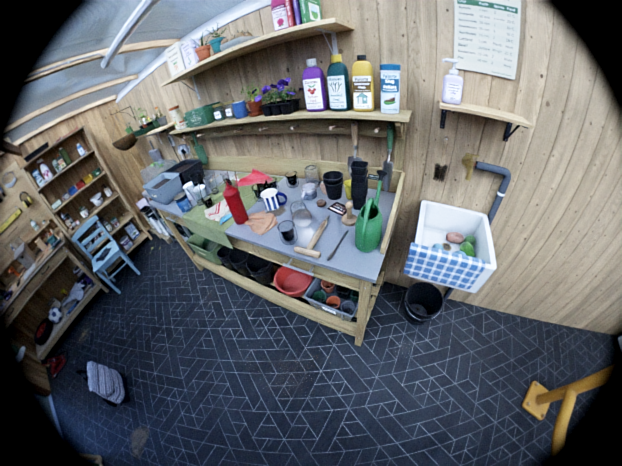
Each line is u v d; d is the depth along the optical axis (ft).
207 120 4.001
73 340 4.607
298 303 4.818
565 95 1.339
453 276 2.730
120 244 8.121
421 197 3.641
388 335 4.622
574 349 2.749
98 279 6.314
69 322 4.752
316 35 2.512
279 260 3.432
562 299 3.037
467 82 2.076
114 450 2.269
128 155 7.579
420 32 1.922
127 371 4.096
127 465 2.082
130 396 3.549
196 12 2.385
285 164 4.344
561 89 1.333
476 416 2.749
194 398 3.758
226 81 3.726
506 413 2.534
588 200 1.817
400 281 5.466
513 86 1.749
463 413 2.894
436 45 1.954
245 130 4.175
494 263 2.365
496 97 1.982
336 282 3.070
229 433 3.188
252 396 3.852
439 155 2.986
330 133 3.425
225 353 4.673
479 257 2.867
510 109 1.965
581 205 1.945
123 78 4.313
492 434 2.328
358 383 3.895
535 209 2.551
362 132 3.158
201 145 5.055
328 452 2.860
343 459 2.718
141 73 4.584
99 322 5.329
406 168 3.426
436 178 3.262
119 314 5.628
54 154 4.381
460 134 2.602
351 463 2.635
